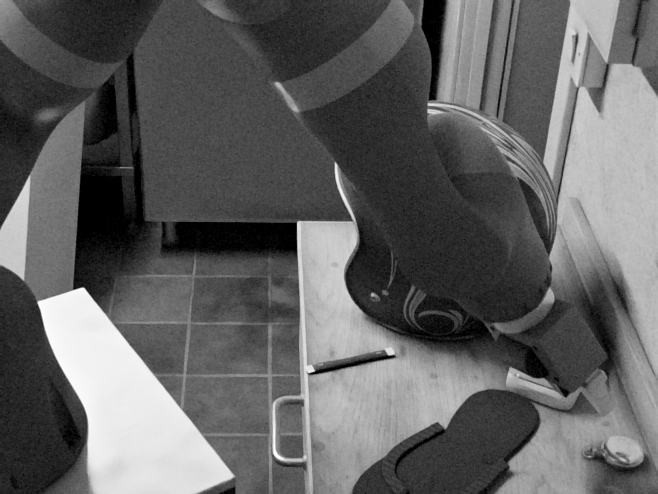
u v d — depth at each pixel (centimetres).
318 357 136.4
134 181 316.3
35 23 92.7
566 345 110.6
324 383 132.5
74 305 151.2
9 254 249.0
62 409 126.8
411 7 271.3
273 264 313.7
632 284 138.3
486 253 99.2
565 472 122.2
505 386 133.6
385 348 138.5
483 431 126.2
